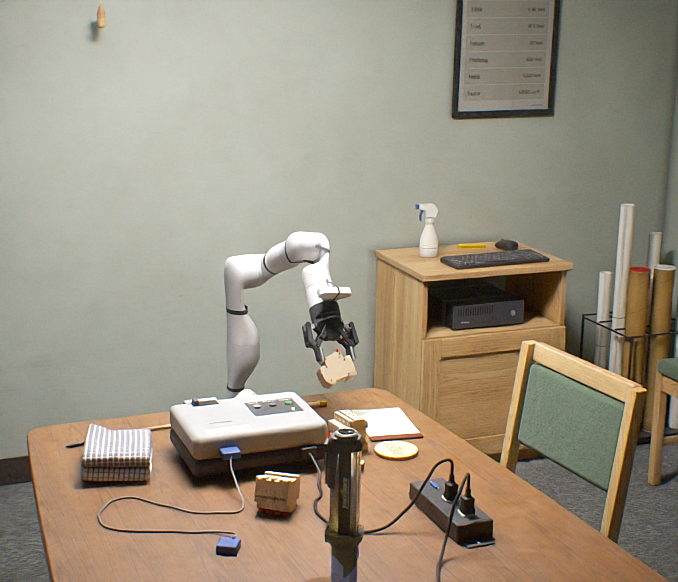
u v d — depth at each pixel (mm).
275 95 4408
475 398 4480
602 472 2993
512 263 4447
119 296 4363
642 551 3936
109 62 4162
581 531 2373
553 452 3161
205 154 4361
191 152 4340
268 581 2153
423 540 2320
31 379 4315
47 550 2262
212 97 4322
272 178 4477
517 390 3287
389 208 4683
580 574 2200
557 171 4926
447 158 4727
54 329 4303
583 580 2179
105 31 4133
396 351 4570
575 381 3119
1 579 3689
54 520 2385
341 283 4681
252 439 2582
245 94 4365
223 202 4427
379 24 4494
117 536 2319
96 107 4180
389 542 2309
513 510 2460
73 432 2846
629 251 4786
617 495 2932
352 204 4621
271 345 4631
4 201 4138
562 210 4978
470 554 2267
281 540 2310
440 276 4292
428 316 4641
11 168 4122
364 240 4675
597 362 5009
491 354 4462
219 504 2465
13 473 4366
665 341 4794
